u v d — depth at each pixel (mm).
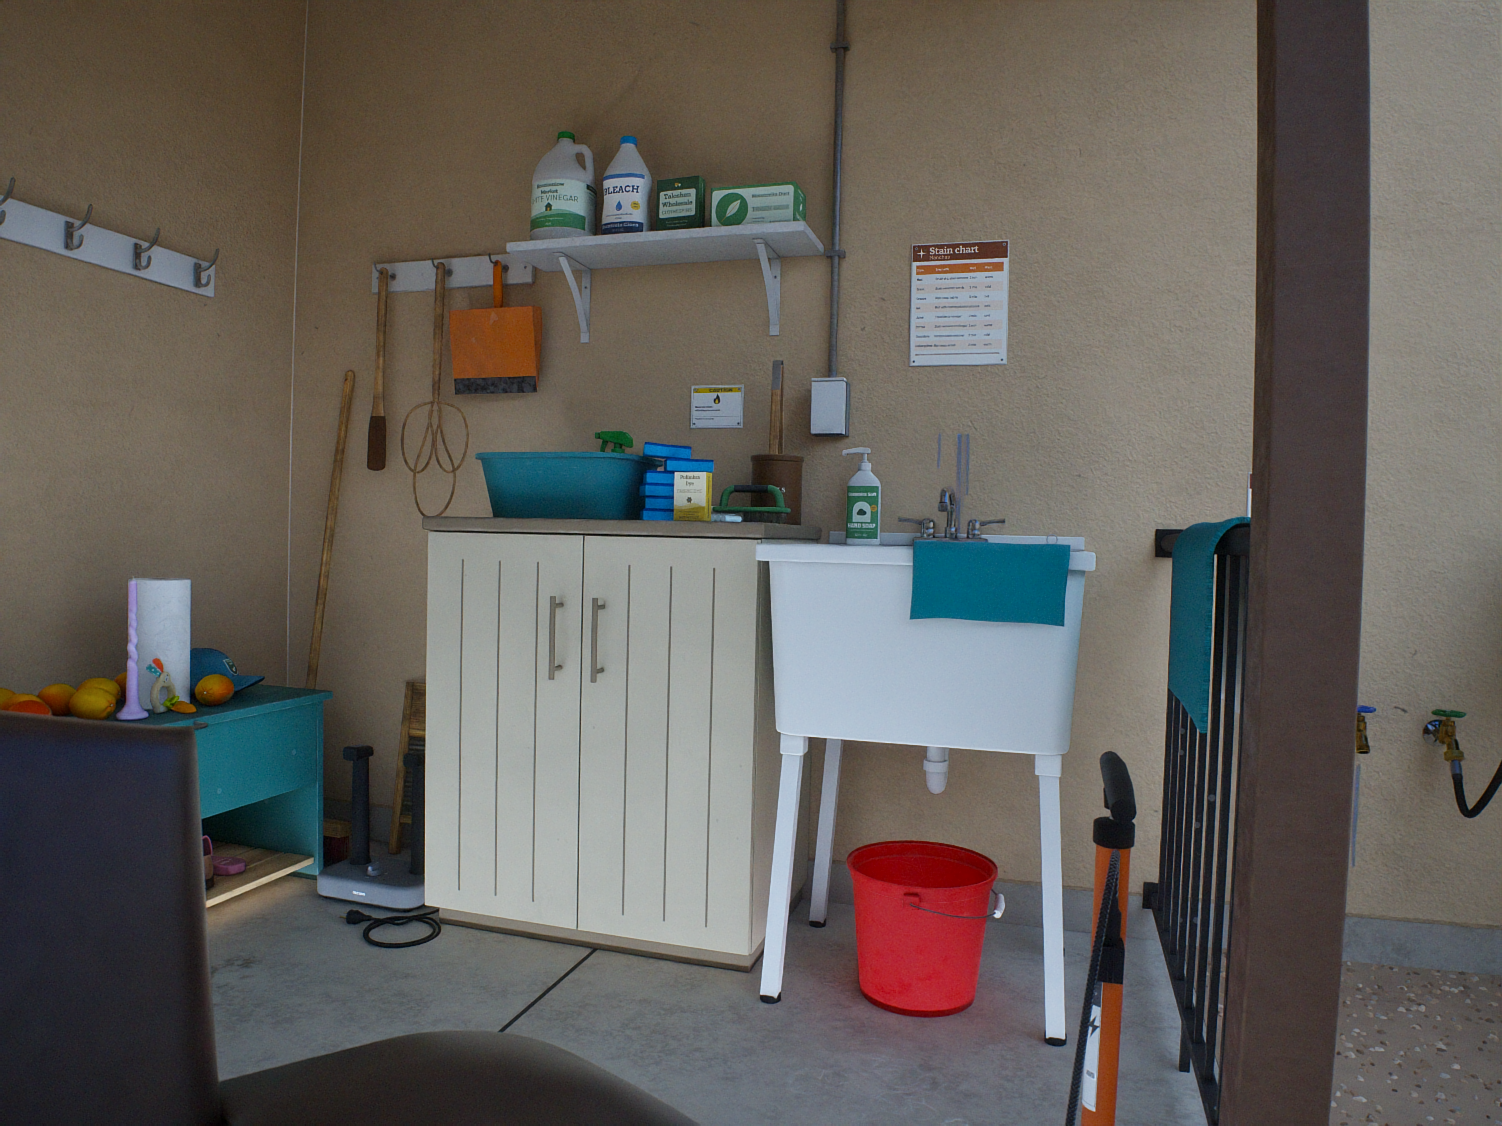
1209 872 1497
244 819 2488
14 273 2023
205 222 2506
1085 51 2203
